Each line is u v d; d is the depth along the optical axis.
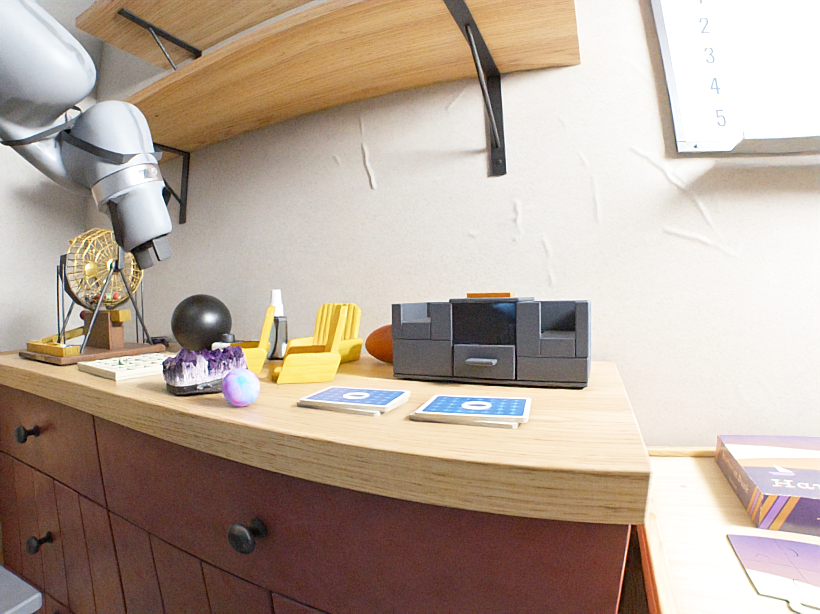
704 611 0.242
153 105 0.657
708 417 0.541
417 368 0.491
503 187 0.652
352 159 0.755
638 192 0.574
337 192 0.768
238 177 0.866
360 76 0.650
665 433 0.566
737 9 0.488
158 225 0.381
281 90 0.677
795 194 0.482
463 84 0.671
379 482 0.277
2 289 0.934
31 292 1.006
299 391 0.443
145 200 0.370
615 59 0.573
